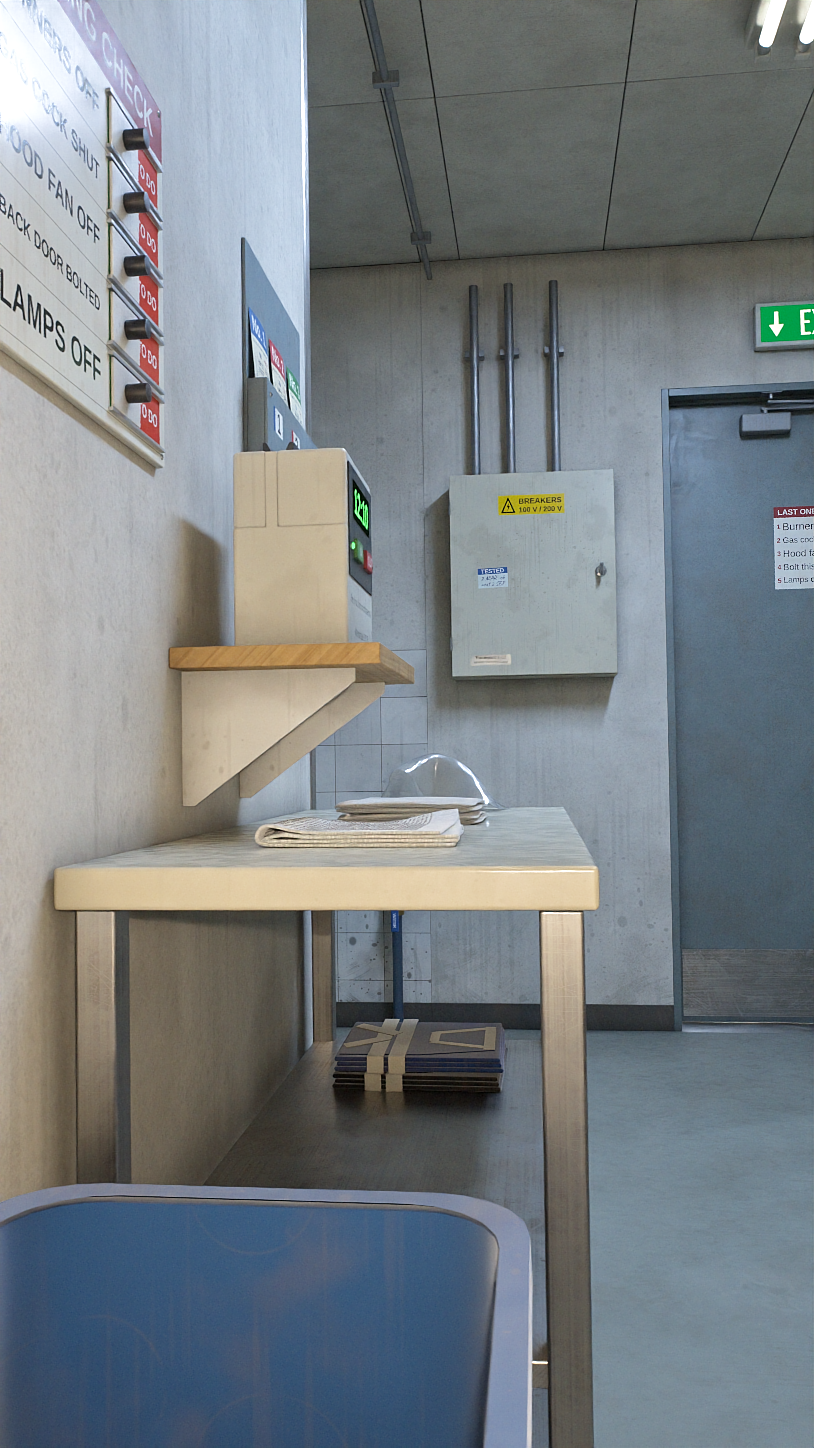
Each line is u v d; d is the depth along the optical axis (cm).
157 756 103.7
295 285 169.3
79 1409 65.5
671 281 360.2
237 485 113.6
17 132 75.4
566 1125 76.5
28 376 78.4
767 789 360.8
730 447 364.6
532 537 348.4
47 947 79.8
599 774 359.0
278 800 152.1
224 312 129.4
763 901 360.1
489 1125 125.6
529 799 361.3
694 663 364.3
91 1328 65.8
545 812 149.5
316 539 112.6
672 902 355.5
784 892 359.4
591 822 358.9
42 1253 65.0
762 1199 219.6
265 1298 64.9
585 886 75.8
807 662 360.3
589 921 358.3
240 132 138.1
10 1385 62.9
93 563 89.4
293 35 171.0
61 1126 81.6
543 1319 82.1
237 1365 64.9
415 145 299.1
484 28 251.6
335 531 112.4
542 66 265.7
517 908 76.3
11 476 75.5
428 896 77.0
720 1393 153.2
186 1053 110.7
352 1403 64.1
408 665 128.4
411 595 367.5
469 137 295.6
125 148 94.7
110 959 80.4
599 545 346.1
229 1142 125.4
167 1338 65.5
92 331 87.8
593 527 346.4
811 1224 207.6
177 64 113.4
